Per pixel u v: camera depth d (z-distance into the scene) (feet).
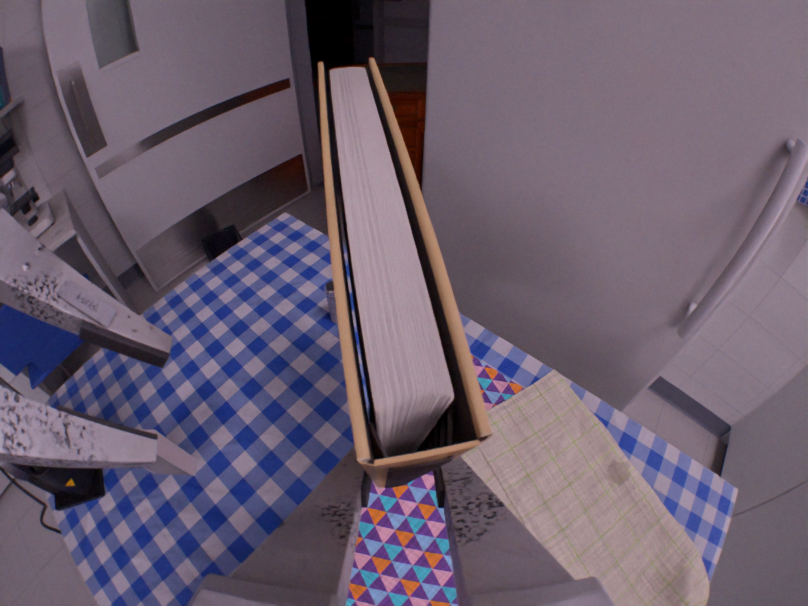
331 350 1.459
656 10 0.812
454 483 0.366
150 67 3.447
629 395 2.147
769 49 0.548
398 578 0.923
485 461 1.165
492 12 1.266
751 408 3.294
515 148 1.704
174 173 4.767
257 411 1.277
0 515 2.545
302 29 5.054
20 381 2.996
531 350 2.595
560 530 0.993
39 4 1.485
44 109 2.820
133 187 4.302
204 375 1.364
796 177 0.679
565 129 1.455
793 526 1.415
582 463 1.139
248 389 1.334
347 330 0.254
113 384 1.304
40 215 3.027
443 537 1.007
